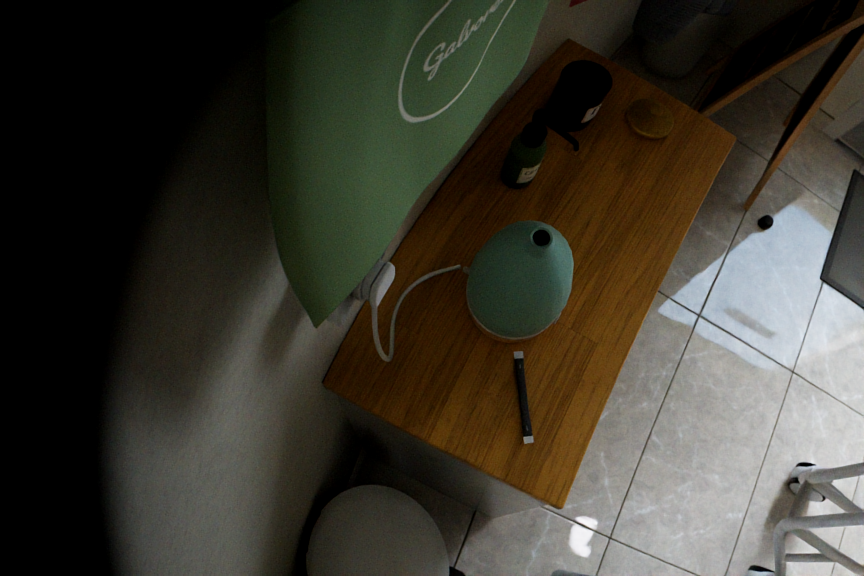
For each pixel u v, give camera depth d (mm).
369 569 763
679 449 1499
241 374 324
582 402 746
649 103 841
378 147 231
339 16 123
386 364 617
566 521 1325
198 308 218
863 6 1042
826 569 1674
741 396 1614
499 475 677
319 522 746
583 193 782
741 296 1660
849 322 1853
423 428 635
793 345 1727
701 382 1558
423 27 191
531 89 754
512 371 703
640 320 803
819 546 1339
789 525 1294
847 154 1986
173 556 268
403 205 325
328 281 277
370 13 140
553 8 594
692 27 1413
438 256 665
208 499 323
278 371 409
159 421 209
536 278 590
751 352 1650
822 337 1788
